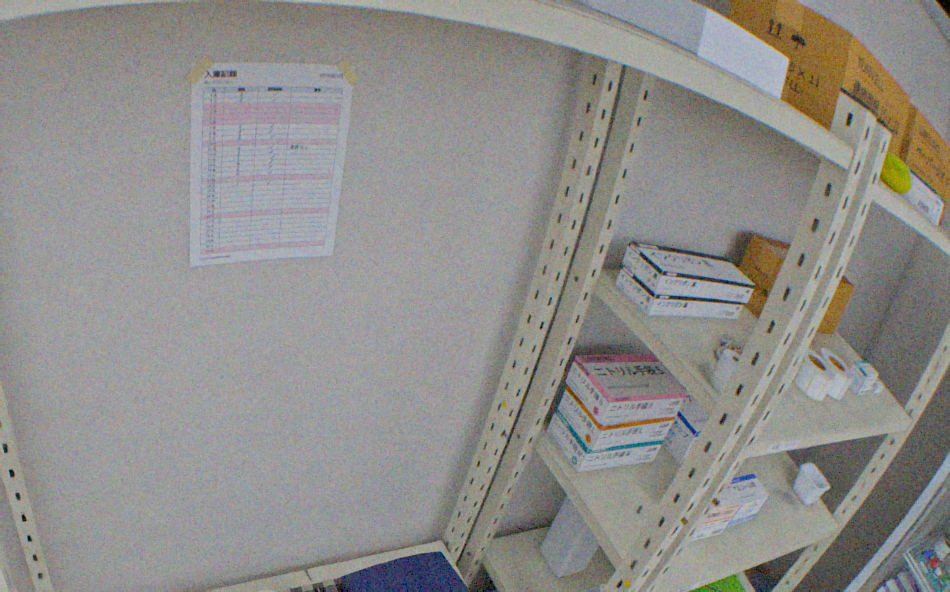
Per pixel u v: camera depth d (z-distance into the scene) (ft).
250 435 3.904
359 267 3.147
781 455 4.401
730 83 0.993
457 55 2.249
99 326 3.073
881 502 5.030
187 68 2.156
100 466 3.787
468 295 3.425
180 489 4.105
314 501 4.520
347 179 2.728
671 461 4.216
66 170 2.402
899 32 1.339
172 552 4.550
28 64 1.979
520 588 5.092
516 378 3.694
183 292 3.044
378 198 2.839
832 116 1.398
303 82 2.293
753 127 2.551
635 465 4.160
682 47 1.138
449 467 4.599
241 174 2.609
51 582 4.116
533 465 4.833
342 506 4.638
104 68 2.078
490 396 4.122
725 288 2.980
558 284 3.160
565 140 2.666
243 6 1.966
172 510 4.232
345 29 2.108
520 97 2.448
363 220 2.927
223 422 3.772
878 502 5.078
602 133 2.402
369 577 4.834
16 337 2.986
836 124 1.132
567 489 4.077
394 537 5.094
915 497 4.482
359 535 4.955
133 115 2.277
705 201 3.045
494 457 4.227
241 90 2.280
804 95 1.482
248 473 4.150
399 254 3.126
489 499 4.874
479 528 5.104
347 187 2.763
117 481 3.914
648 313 3.051
